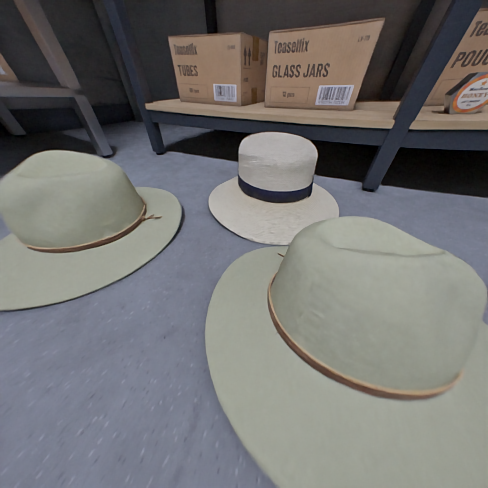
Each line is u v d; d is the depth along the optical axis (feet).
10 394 0.733
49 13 3.434
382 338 0.502
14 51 3.203
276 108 2.243
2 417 0.690
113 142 3.315
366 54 1.808
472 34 1.792
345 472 0.533
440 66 1.358
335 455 0.542
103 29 3.882
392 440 0.546
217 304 0.863
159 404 0.690
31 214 1.002
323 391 0.592
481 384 0.669
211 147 3.167
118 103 4.555
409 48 2.502
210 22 3.127
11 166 2.350
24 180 0.972
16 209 0.976
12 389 0.743
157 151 2.782
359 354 0.535
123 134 3.766
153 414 0.672
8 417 0.689
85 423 0.665
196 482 0.573
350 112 1.962
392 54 2.707
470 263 1.217
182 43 2.293
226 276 0.986
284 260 0.737
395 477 0.526
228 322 0.789
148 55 4.003
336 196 1.884
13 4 3.125
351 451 0.542
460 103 1.603
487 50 1.812
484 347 0.786
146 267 1.171
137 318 0.925
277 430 0.572
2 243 1.191
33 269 1.053
